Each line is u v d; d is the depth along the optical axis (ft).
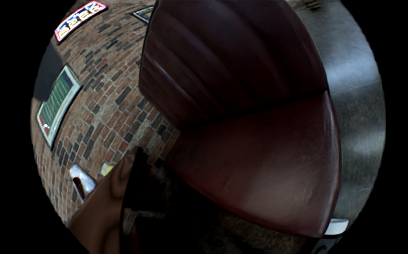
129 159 0.803
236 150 1.321
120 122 2.733
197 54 1.178
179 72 1.570
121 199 0.215
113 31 2.516
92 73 2.155
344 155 0.821
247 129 1.396
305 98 0.879
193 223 2.451
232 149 1.384
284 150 0.816
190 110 2.242
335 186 0.273
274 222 0.457
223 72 1.219
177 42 1.148
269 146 0.981
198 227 2.231
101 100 2.396
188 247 1.743
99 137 2.240
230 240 1.430
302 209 0.375
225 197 0.954
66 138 1.368
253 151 1.110
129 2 2.734
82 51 1.696
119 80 2.810
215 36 0.898
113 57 2.652
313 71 0.604
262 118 1.291
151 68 1.838
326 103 0.625
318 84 0.641
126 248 0.979
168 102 2.500
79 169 0.948
